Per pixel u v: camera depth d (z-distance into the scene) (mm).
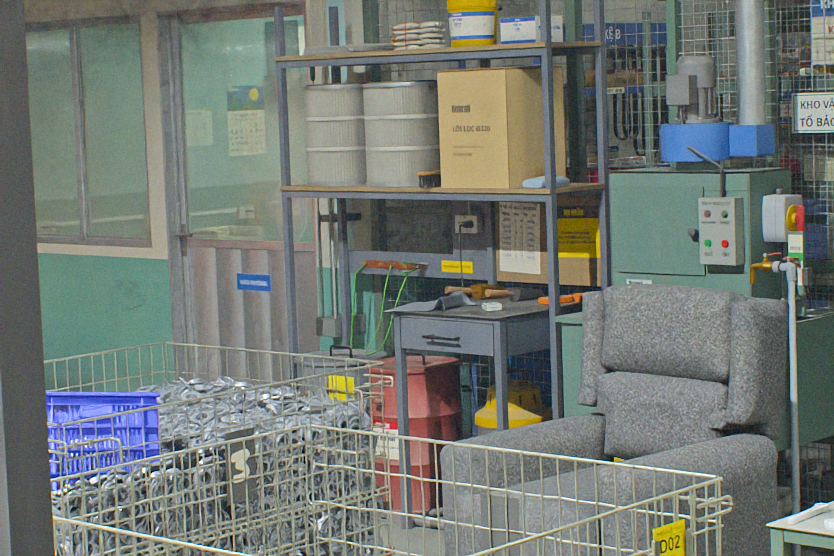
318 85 8037
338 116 8004
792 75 6974
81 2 9806
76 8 9839
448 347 7262
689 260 6789
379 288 8557
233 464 5315
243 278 9290
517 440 5865
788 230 6624
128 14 9574
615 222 7005
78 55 9925
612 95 9785
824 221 7001
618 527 3685
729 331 5733
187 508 5248
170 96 9477
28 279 2965
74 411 5749
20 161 2947
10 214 2937
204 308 9511
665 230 6847
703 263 6693
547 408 7540
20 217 2951
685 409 5798
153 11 9429
